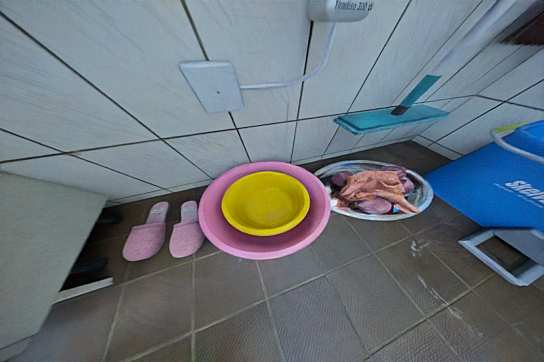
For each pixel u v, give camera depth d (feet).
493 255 1.016
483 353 0.702
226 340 0.725
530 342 0.730
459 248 1.048
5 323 0.534
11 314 0.551
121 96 0.546
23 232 0.653
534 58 1.096
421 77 0.954
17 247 0.623
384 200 1.092
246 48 0.527
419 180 1.536
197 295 0.848
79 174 0.830
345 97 0.910
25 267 0.621
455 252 1.029
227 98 0.614
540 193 0.840
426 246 1.057
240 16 0.448
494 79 1.262
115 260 0.973
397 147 1.985
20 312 0.570
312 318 0.783
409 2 0.551
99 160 0.783
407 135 1.901
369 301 0.835
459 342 0.726
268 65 0.602
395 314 0.797
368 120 0.939
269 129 0.969
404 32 0.648
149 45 0.446
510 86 1.231
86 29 0.384
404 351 0.704
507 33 0.832
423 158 1.811
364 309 0.811
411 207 1.055
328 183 1.487
